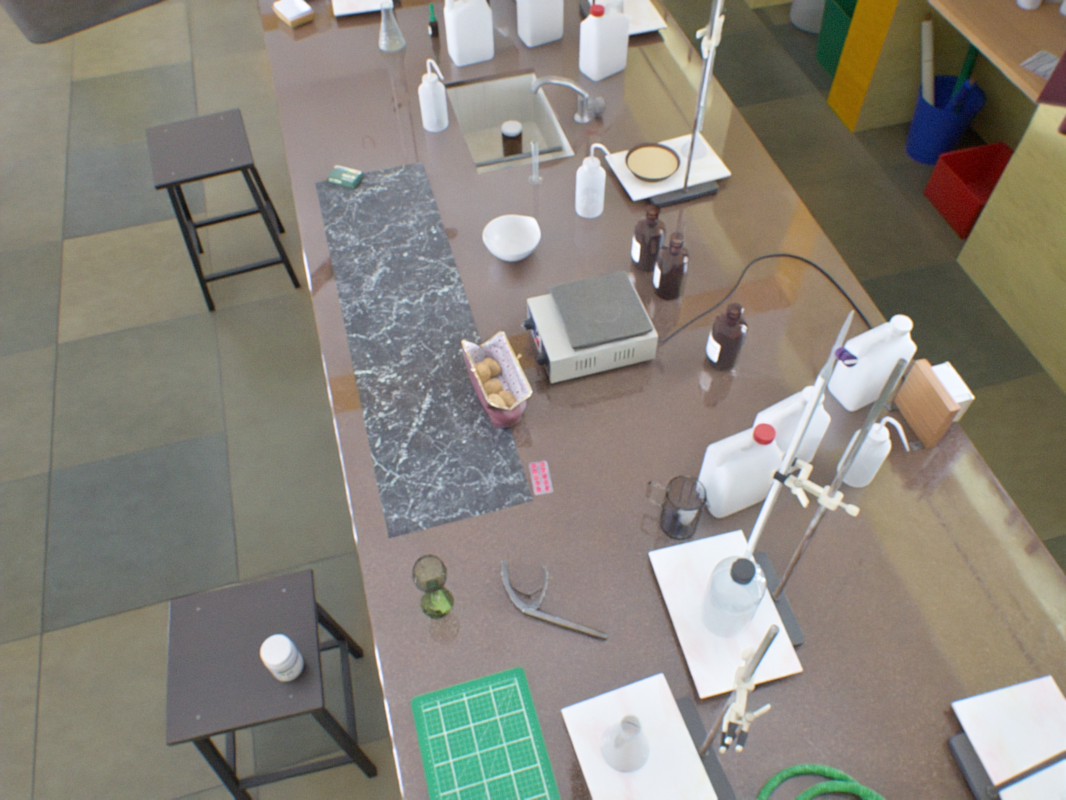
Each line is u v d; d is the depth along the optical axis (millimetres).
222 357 3243
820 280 2205
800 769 1498
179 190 3276
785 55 4351
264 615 1989
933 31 3561
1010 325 3271
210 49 4459
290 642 1843
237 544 2782
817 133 3979
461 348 2088
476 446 1921
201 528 2818
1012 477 2886
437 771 1518
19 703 2491
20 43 4518
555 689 1602
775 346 2079
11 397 3146
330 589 2685
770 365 2045
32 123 4111
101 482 2927
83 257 3569
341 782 2352
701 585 1688
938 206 3641
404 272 2242
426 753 1536
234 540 2790
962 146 3909
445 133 2584
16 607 2665
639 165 2405
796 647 1642
